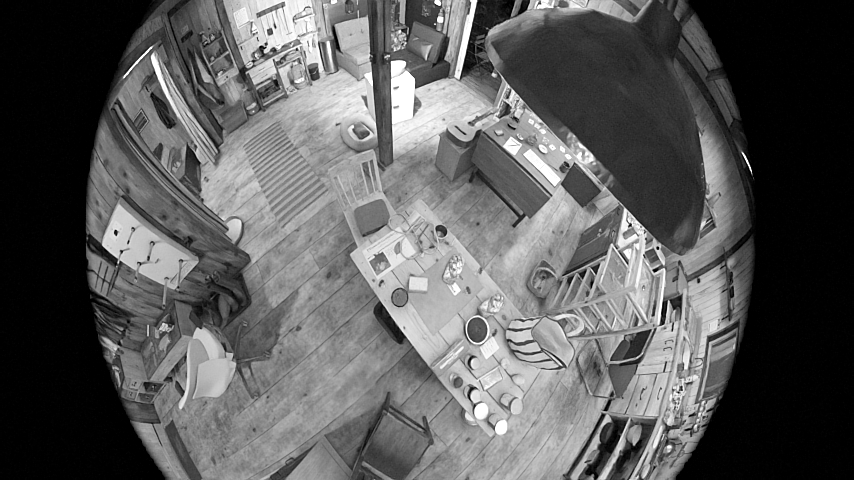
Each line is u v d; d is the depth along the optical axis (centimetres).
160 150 158.8
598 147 9.2
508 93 266.9
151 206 66.6
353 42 314.2
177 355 103.7
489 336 105.9
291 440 120.4
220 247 140.4
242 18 169.2
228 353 114.8
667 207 7.6
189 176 183.9
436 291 113.8
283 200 215.6
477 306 112.5
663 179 7.4
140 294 71.3
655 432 57.9
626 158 8.4
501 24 15.6
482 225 226.3
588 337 140.3
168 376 102.9
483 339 100.0
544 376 162.8
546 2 160.3
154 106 118.1
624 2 84.3
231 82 227.9
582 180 236.9
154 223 73.0
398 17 328.6
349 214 165.7
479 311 107.5
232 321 154.4
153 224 72.4
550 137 196.6
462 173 255.9
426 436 106.6
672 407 62.9
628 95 7.7
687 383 67.9
